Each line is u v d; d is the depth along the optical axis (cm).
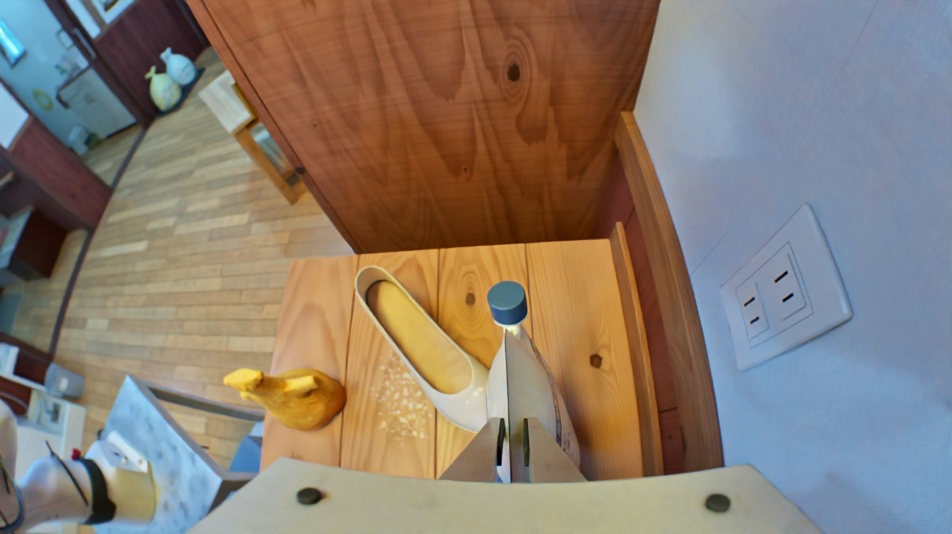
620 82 38.9
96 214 195.2
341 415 46.5
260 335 143.1
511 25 33.1
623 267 48.2
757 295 20.7
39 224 172.1
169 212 186.7
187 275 162.5
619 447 41.2
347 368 49.4
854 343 12.6
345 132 45.7
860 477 10.6
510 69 38.1
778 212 18.9
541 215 63.9
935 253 7.6
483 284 53.1
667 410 36.3
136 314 155.9
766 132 18.9
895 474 8.4
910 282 9.1
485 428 16.4
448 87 40.3
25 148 124.9
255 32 31.1
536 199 59.8
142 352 145.0
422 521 7.0
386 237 69.5
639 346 42.8
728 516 6.0
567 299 50.7
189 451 51.2
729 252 25.3
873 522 8.8
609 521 6.7
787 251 17.6
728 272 25.6
